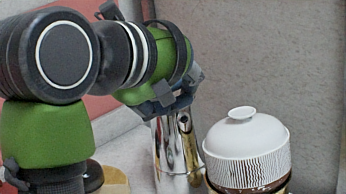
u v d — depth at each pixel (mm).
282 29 721
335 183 759
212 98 917
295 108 766
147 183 886
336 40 652
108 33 363
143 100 461
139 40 396
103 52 360
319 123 738
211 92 912
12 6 818
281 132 638
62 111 332
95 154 998
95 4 933
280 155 626
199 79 525
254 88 820
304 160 795
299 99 752
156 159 805
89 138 354
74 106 339
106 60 359
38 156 328
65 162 335
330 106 708
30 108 329
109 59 360
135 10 1012
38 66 316
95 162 851
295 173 824
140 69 400
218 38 838
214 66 876
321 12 652
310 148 774
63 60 328
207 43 865
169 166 789
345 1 597
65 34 328
